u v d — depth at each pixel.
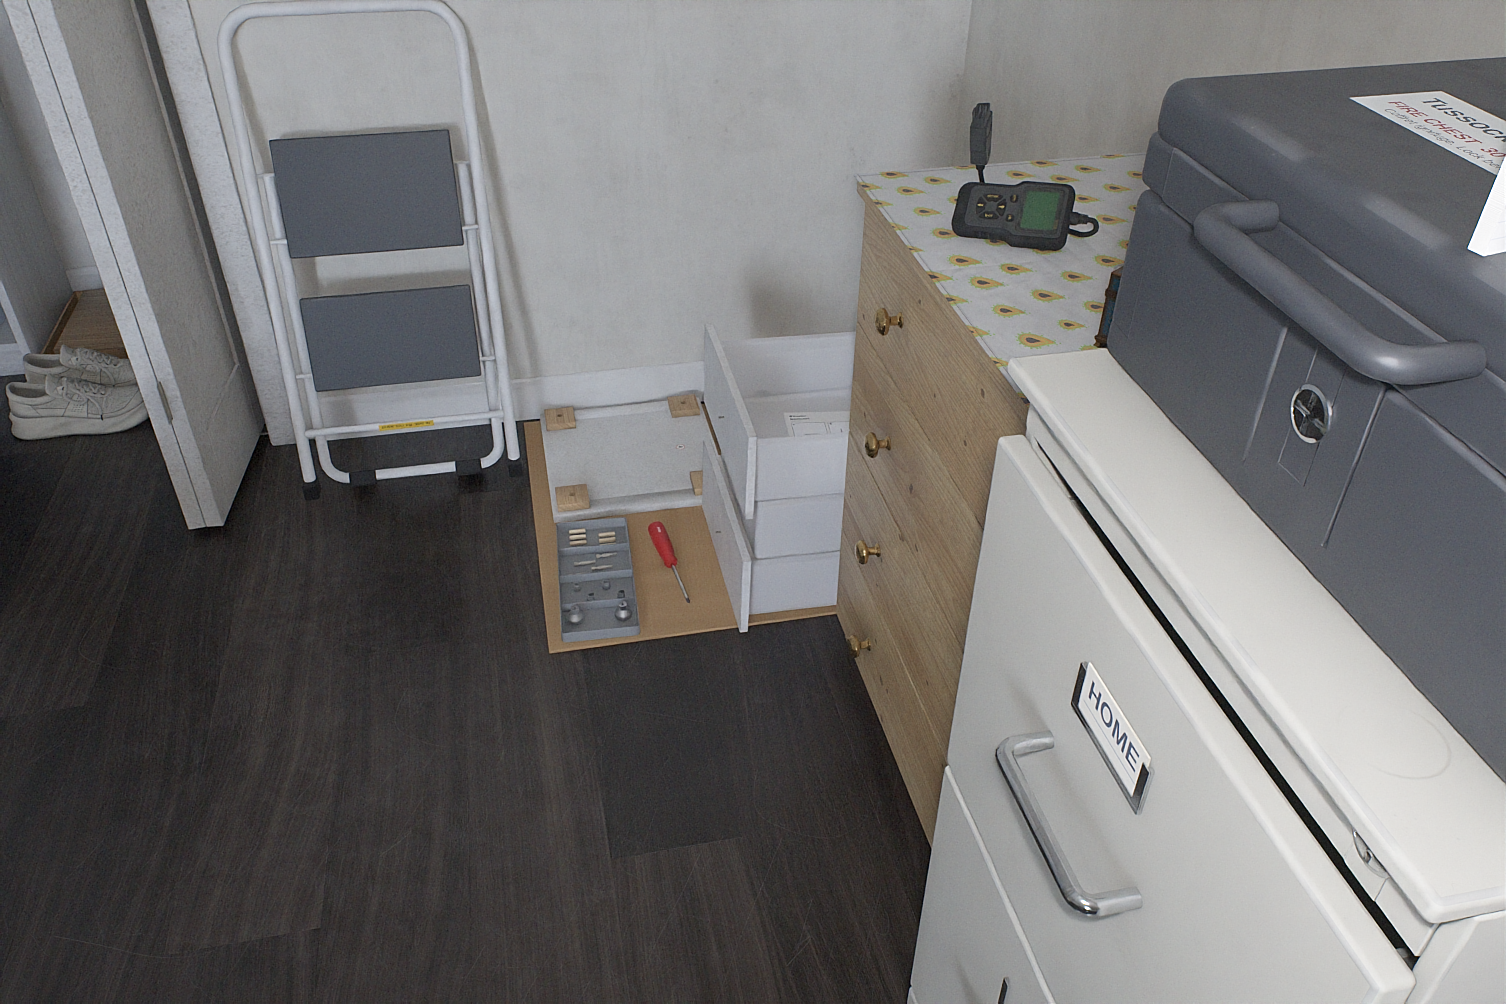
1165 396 0.632
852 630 1.843
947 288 1.251
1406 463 0.464
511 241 2.279
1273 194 0.524
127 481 2.317
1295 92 0.578
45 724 1.812
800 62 2.193
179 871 1.603
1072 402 0.657
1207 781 0.535
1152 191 0.631
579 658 1.935
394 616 2.012
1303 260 0.510
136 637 1.966
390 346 2.172
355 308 2.140
